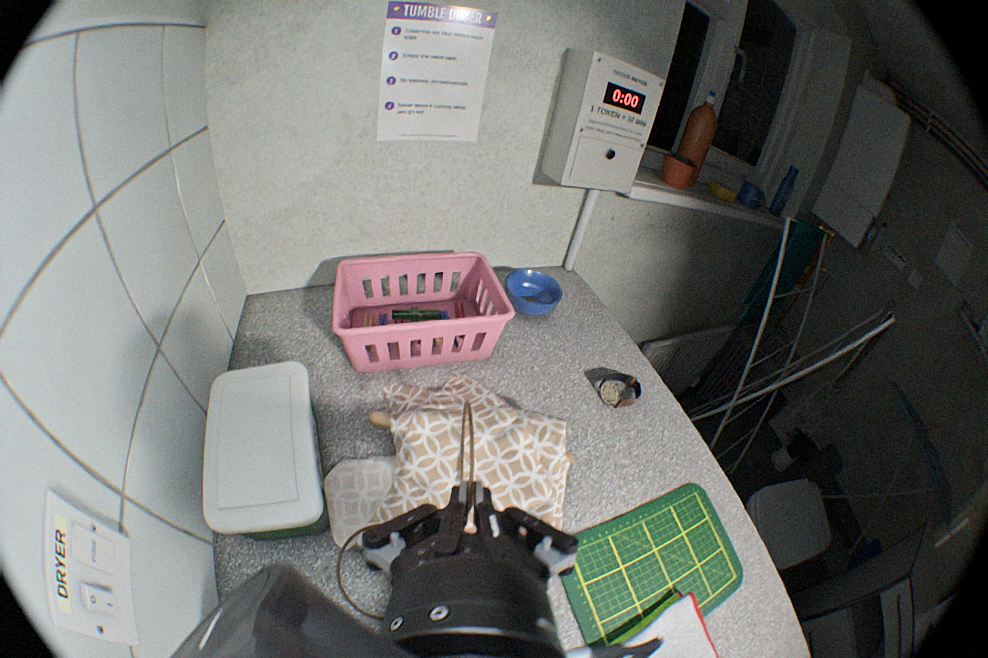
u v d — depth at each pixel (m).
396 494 0.322
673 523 0.326
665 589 0.263
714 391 1.665
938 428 0.444
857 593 0.311
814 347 1.416
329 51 0.302
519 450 0.332
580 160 0.460
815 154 0.731
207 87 0.258
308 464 0.248
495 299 0.478
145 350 0.196
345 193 0.458
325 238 0.497
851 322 1.145
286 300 0.511
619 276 0.806
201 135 0.282
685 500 0.349
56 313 0.083
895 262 0.785
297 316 0.489
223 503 0.199
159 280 0.226
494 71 0.392
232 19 0.207
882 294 0.914
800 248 0.712
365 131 0.403
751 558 0.282
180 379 0.257
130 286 0.176
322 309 0.509
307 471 0.243
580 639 0.227
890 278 0.845
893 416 0.821
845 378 0.561
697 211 0.727
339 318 0.382
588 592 0.264
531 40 0.367
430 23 0.315
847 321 1.172
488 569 0.111
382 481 0.329
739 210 0.718
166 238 0.237
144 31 0.091
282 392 0.292
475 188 0.527
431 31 0.325
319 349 0.450
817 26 0.404
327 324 0.488
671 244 0.785
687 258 0.851
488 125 0.454
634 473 0.379
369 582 0.250
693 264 0.882
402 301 0.538
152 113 0.163
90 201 0.109
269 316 0.478
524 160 0.515
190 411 0.265
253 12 0.215
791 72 0.615
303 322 0.482
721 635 0.208
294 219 0.454
